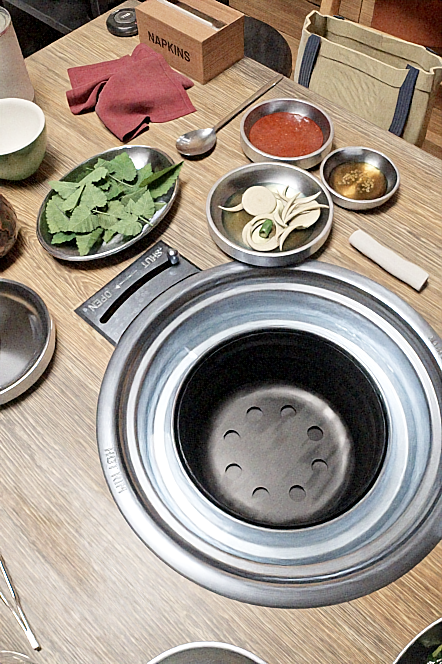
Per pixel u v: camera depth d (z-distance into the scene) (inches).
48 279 23.71
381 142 27.59
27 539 18.40
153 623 17.09
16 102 26.02
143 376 21.90
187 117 28.74
